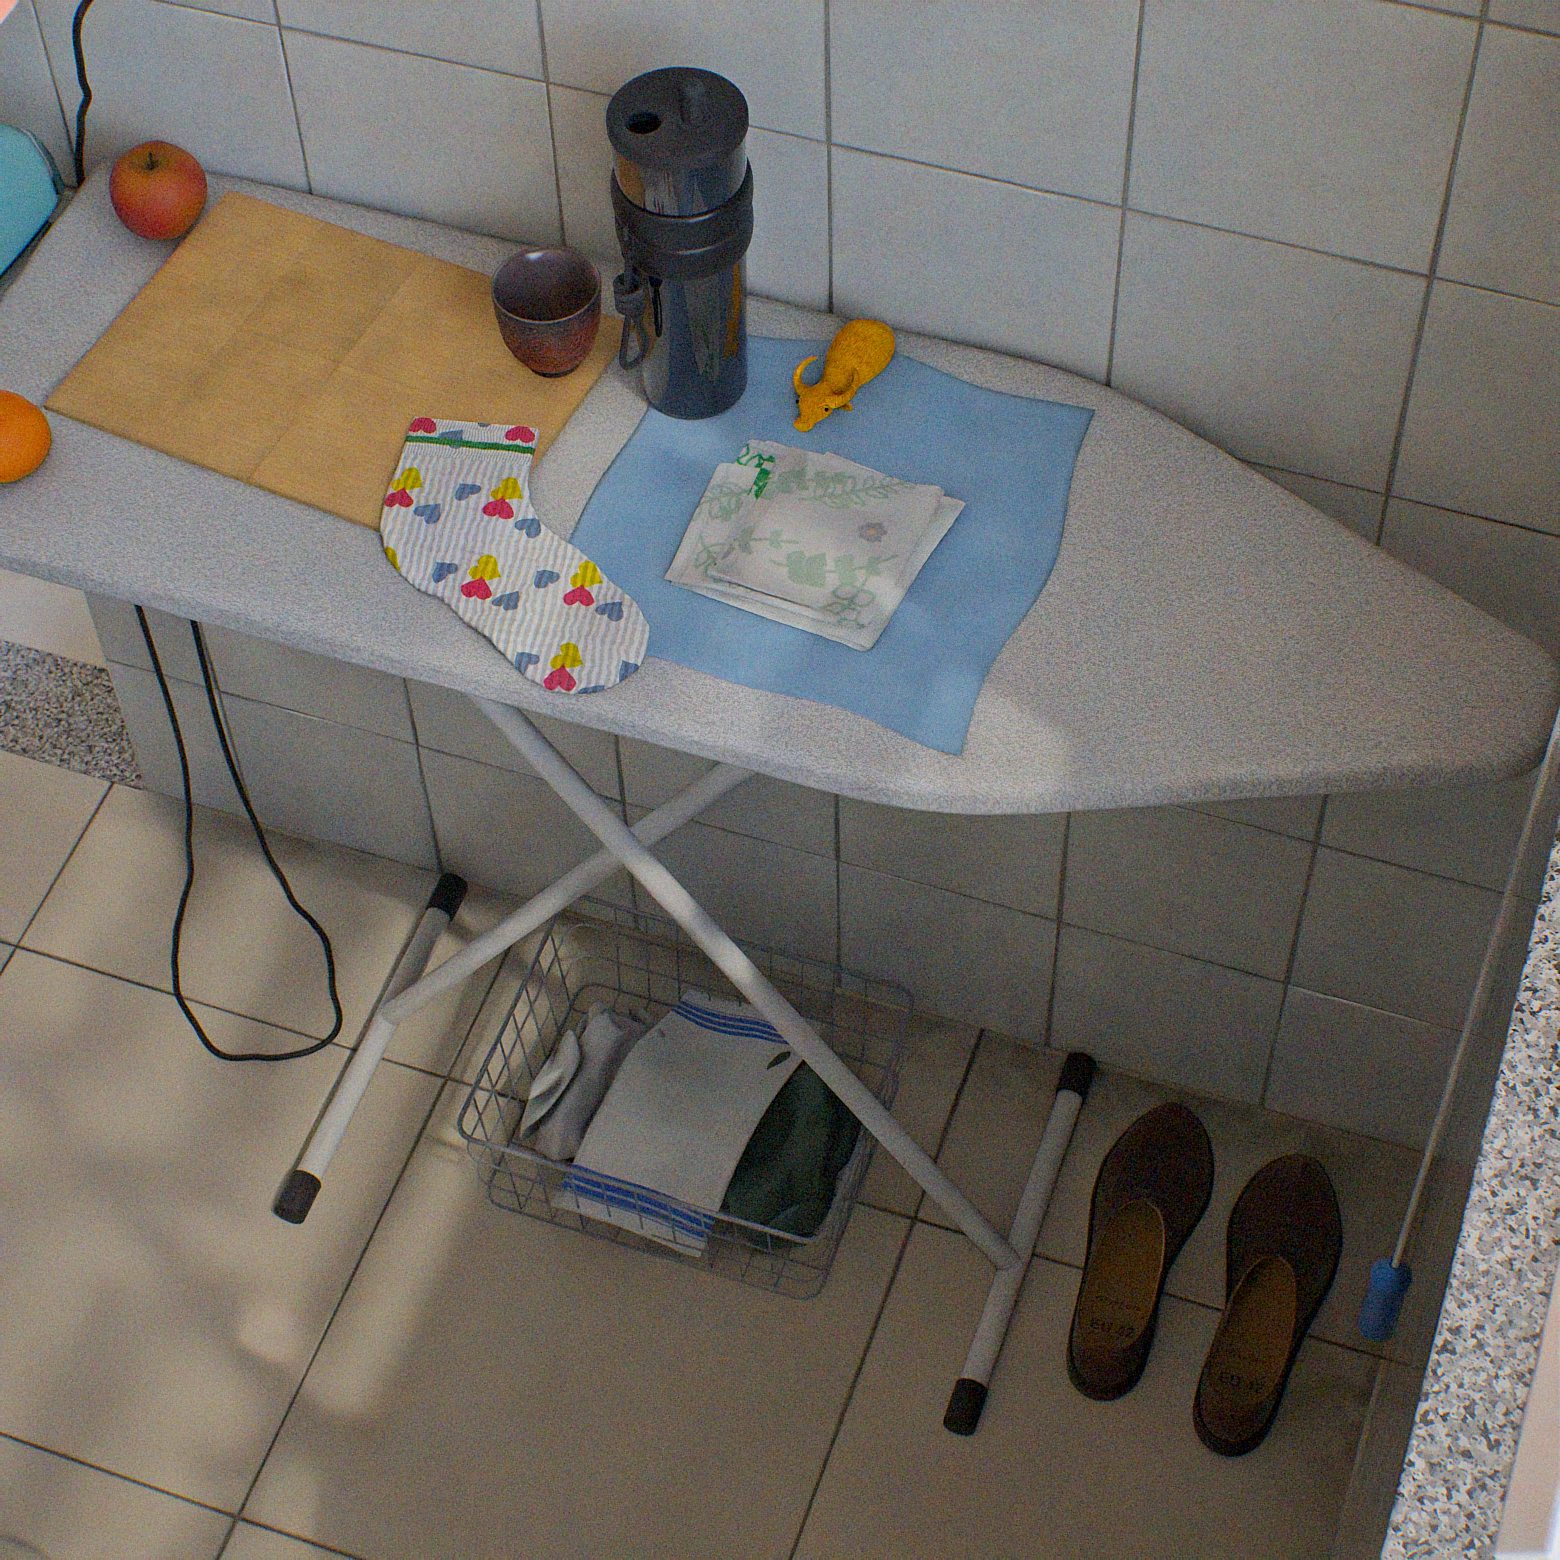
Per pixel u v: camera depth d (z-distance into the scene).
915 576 1.894
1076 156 1.886
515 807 2.712
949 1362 2.530
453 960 2.606
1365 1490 2.150
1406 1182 2.624
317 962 2.794
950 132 1.907
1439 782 1.817
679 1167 2.570
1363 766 1.805
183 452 1.980
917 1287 2.574
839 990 2.761
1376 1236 2.592
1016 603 1.886
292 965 2.793
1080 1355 2.469
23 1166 2.668
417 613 1.895
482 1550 2.438
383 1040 2.716
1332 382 1.960
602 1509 2.458
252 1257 2.608
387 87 2.050
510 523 1.931
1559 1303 0.823
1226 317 1.948
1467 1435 1.247
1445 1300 1.287
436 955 2.796
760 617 1.885
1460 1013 2.457
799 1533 2.442
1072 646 1.865
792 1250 2.600
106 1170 2.664
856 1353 2.539
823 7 1.863
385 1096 2.704
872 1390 2.516
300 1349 2.553
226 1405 2.522
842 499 1.932
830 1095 2.608
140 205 2.061
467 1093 2.704
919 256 2.002
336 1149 2.659
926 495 1.933
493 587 1.900
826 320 2.045
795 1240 2.460
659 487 1.954
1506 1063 1.357
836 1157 2.586
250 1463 2.489
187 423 1.996
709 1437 2.495
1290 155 1.826
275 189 2.143
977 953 2.636
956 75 1.868
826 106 1.929
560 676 1.854
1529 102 1.733
